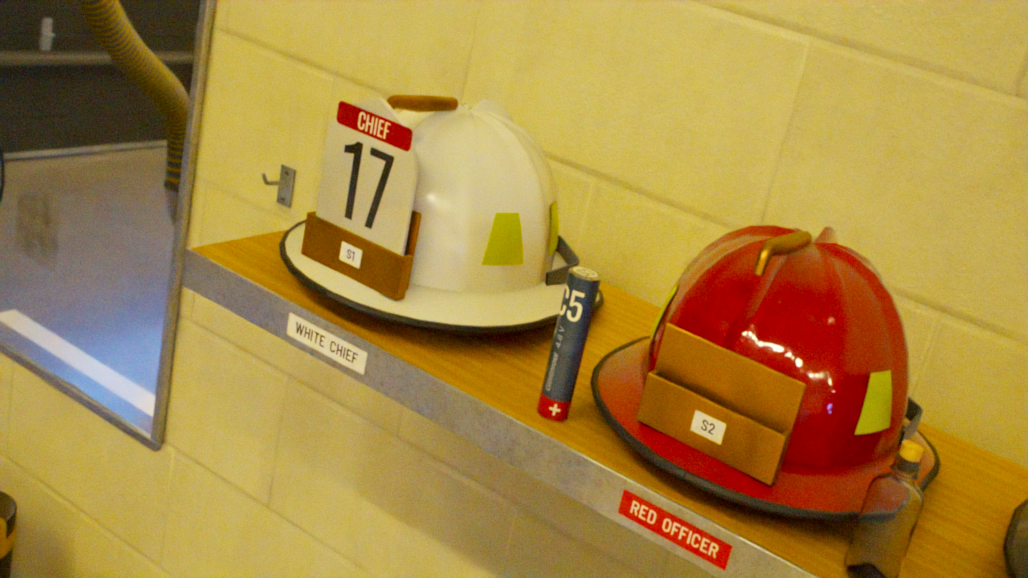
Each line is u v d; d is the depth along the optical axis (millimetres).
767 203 1207
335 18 1473
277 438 1656
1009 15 1053
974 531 947
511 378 1008
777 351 862
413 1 1404
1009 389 1106
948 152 1101
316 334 1034
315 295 1077
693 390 872
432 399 975
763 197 1207
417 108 1019
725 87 1209
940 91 1096
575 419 962
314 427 1611
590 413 980
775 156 1193
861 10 1122
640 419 887
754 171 1207
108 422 1857
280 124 1553
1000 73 1065
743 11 1187
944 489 1011
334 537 1626
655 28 1240
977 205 1095
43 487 1984
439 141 1040
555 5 1301
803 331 864
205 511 1765
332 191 1021
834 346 865
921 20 1094
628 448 935
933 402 1147
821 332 866
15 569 2070
